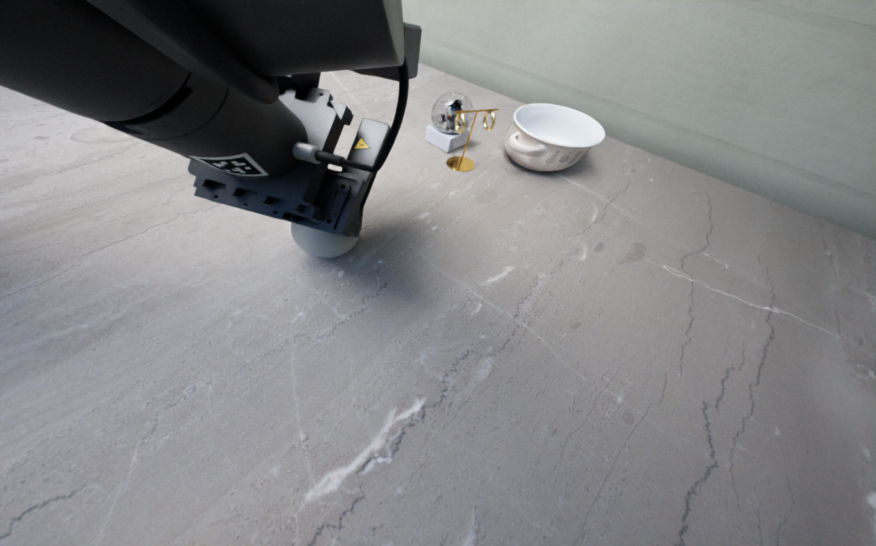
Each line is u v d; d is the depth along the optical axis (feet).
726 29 0.995
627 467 0.582
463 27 1.519
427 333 0.708
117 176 0.908
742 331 0.820
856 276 1.023
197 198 0.890
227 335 0.650
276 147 0.346
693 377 0.718
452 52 1.676
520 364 0.687
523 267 0.872
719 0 0.952
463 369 0.664
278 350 0.643
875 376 0.780
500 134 1.350
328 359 0.643
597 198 1.130
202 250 0.778
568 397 0.653
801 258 1.049
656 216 1.103
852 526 0.565
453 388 0.636
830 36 0.884
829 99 0.989
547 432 0.605
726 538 0.531
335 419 0.575
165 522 0.462
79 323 0.629
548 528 0.511
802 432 0.666
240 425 0.551
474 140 1.290
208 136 0.273
